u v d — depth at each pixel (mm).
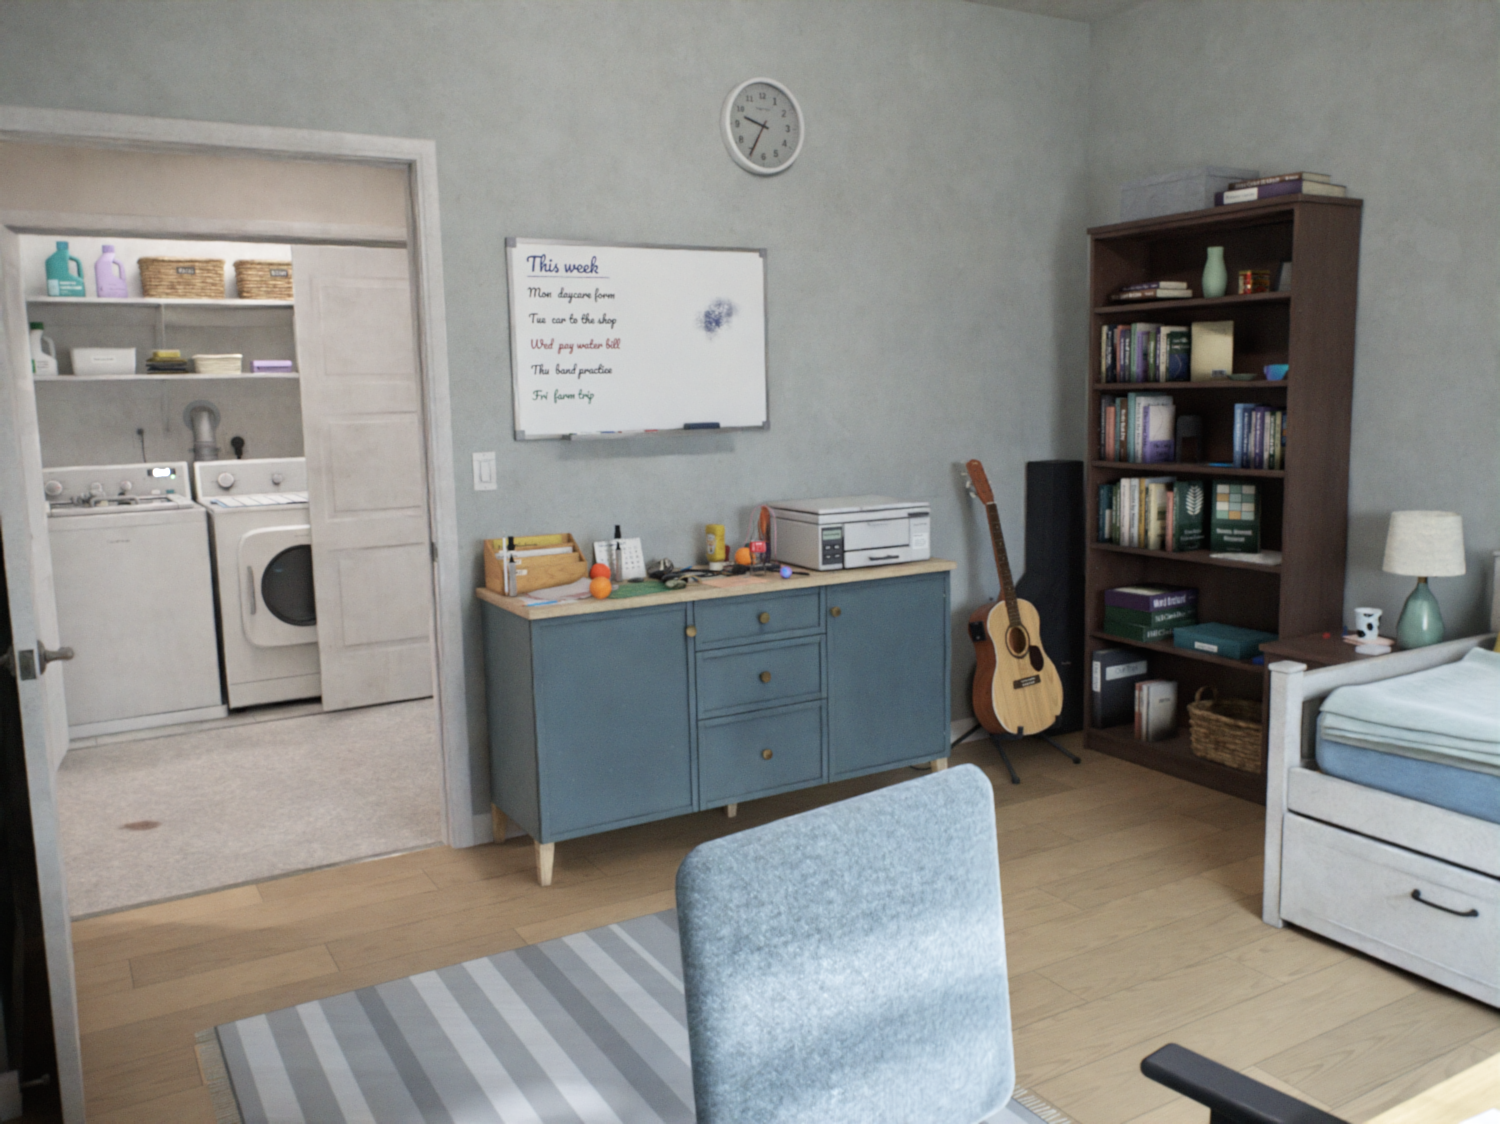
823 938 1200
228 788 4392
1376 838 3096
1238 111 4179
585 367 3807
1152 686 4375
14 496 2164
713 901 1132
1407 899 2773
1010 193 4602
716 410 4055
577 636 3410
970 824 1341
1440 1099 1091
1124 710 4629
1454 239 3589
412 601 5529
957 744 4515
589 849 3730
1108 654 4554
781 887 1177
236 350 6006
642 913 3265
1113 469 4542
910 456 4494
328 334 5227
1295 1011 2687
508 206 3644
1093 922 3150
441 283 3553
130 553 5141
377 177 5230
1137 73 4535
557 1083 2461
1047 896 3316
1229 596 4351
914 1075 1275
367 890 3458
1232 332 4124
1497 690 3001
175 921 3280
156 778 4527
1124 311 4342
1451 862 2923
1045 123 4652
